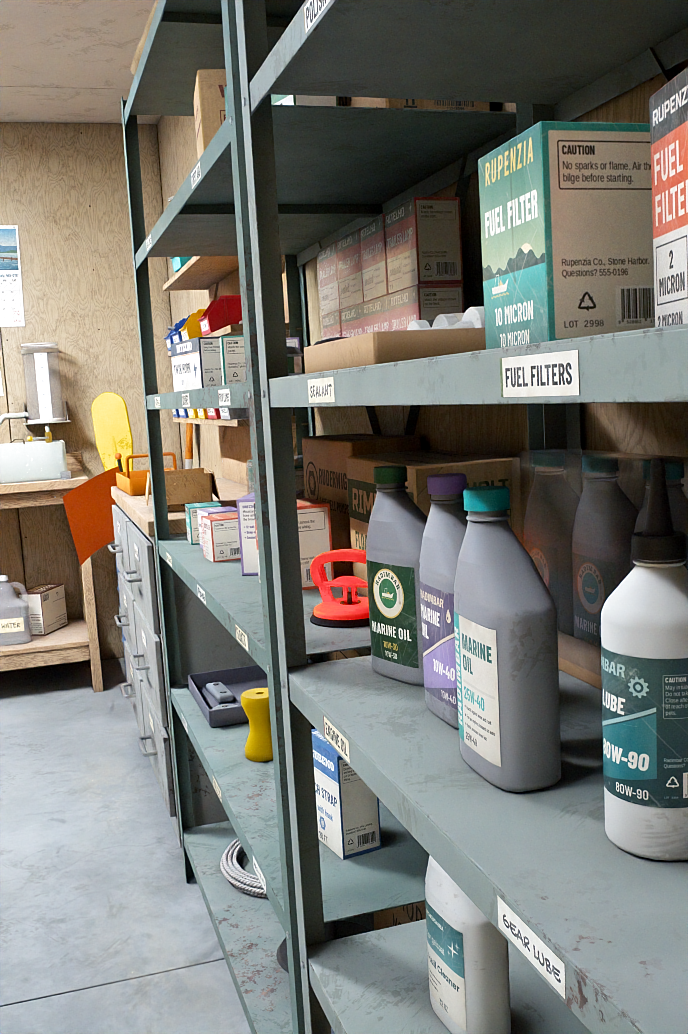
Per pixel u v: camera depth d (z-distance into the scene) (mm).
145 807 2911
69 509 3701
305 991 1214
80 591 4543
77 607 4572
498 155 648
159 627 2529
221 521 1965
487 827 718
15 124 4270
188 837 2397
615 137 600
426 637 966
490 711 777
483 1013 999
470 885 675
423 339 855
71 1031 1868
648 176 609
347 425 2160
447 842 710
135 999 1962
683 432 1044
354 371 812
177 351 2150
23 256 4339
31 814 2903
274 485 1118
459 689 835
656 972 528
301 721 1192
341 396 852
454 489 941
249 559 1795
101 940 2190
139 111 2209
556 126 590
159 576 2346
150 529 2388
